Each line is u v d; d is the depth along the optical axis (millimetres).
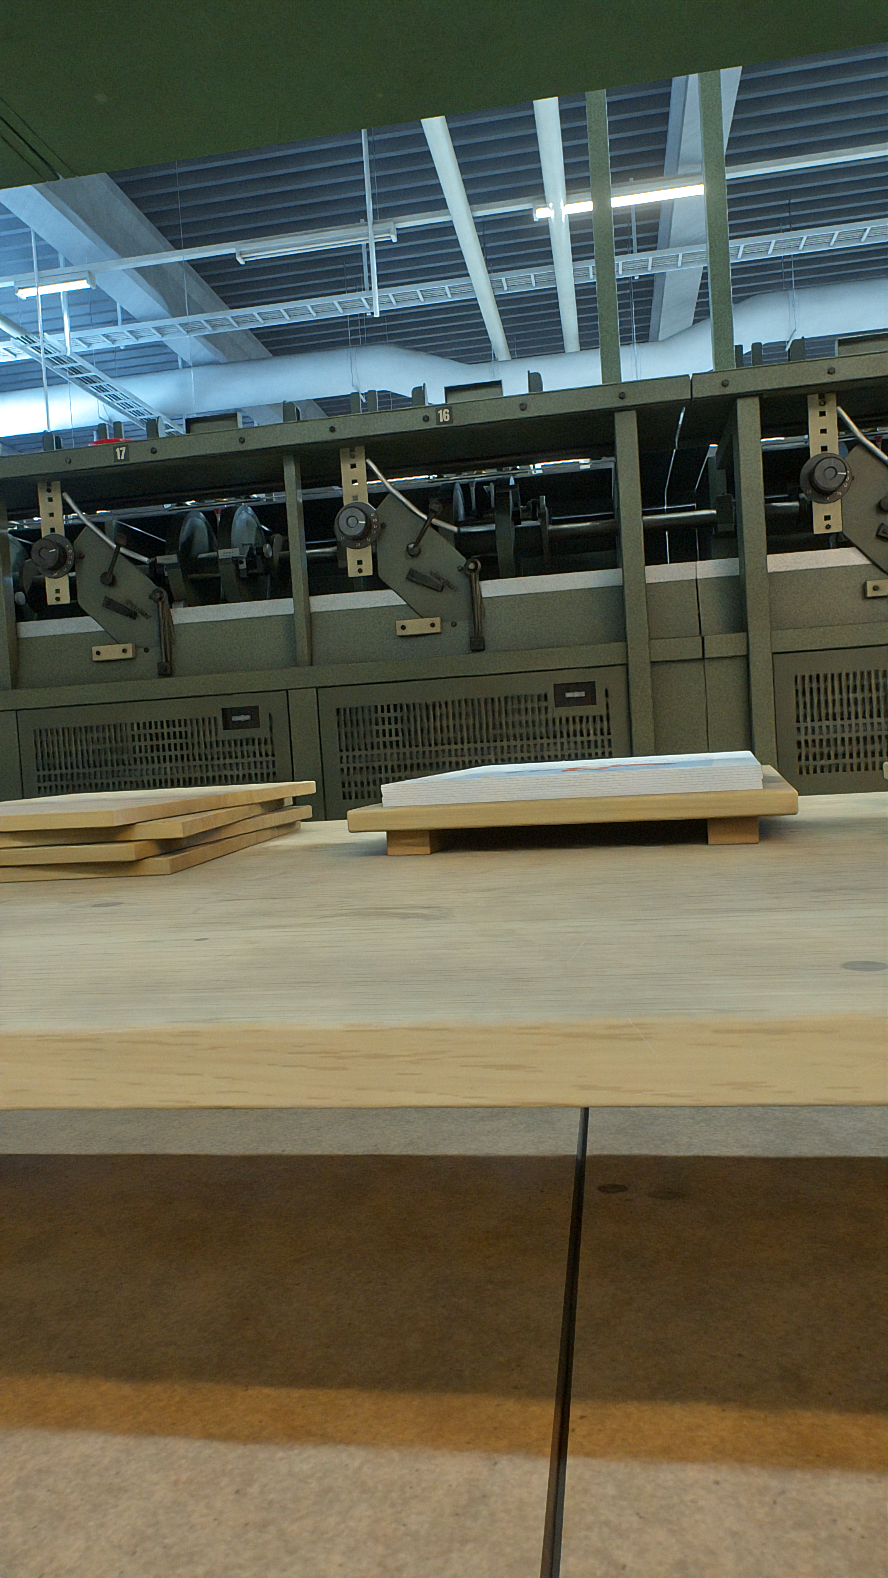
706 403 1907
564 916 332
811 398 1902
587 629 2007
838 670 1892
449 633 2055
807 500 2301
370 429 1973
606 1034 213
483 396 2464
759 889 360
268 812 698
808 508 2299
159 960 302
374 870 485
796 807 477
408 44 693
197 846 573
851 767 1987
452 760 2018
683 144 7142
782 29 702
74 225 7699
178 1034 229
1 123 749
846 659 1888
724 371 1863
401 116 772
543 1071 216
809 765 1909
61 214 7530
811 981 230
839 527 1907
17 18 645
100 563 2173
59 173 818
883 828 523
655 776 509
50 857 522
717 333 2278
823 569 1947
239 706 2083
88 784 2146
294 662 2103
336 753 2056
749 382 1856
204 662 2138
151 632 2163
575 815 504
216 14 653
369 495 2609
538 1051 216
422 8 659
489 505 2809
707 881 386
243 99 740
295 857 566
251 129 776
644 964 257
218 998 251
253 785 730
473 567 2011
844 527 1928
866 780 1894
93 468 2082
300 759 2069
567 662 1966
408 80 730
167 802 555
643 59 724
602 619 2005
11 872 531
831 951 258
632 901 352
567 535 2399
